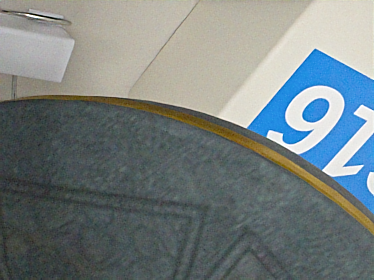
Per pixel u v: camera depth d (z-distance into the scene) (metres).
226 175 0.109
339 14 0.238
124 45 0.277
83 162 0.112
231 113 0.246
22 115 0.111
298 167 0.113
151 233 0.112
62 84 0.279
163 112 0.111
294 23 0.236
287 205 0.109
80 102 0.110
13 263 0.115
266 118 0.251
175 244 0.111
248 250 0.111
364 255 0.109
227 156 0.108
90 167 0.112
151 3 0.271
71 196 0.113
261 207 0.109
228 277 0.112
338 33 0.241
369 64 0.250
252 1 0.253
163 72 0.275
